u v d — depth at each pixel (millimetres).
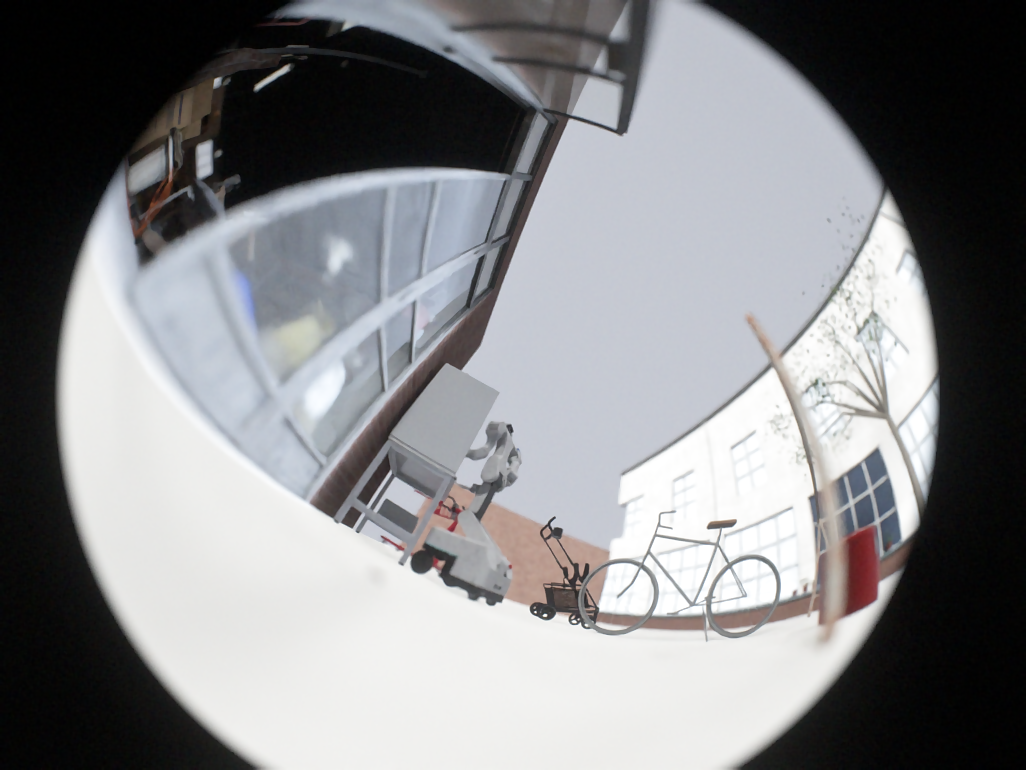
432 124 1688
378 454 1771
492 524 8519
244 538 155
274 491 594
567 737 59
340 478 1441
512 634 525
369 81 1243
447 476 1858
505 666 226
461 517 1806
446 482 1838
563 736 61
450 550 1448
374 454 1893
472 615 649
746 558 1001
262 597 94
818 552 808
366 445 1662
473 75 1209
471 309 2552
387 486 2369
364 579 406
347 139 1997
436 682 122
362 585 348
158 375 179
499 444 2313
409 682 105
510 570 1626
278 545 227
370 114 1658
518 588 7298
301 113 1452
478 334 3498
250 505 268
